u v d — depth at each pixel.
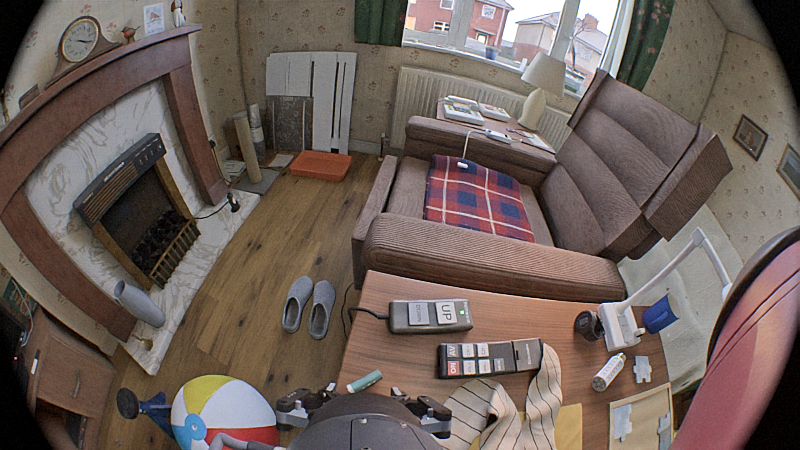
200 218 1.095
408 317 0.332
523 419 0.235
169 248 0.791
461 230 0.513
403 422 0.077
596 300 0.448
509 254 0.477
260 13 1.104
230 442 0.063
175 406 0.301
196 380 0.408
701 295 0.556
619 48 0.786
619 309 0.344
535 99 1.068
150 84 0.552
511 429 0.224
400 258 0.451
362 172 1.668
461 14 1.160
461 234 0.502
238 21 1.130
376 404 0.100
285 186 1.463
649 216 0.366
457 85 1.287
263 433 0.388
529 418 0.227
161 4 0.332
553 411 0.233
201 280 0.877
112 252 0.492
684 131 0.258
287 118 1.611
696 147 0.217
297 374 0.721
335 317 0.920
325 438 0.055
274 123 1.642
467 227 0.705
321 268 1.079
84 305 0.295
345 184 1.548
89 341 0.334
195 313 0.773
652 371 0.249
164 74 0.561
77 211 0.288
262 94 1.599
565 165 0.798
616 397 0.232
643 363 0.267
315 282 1.022
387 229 0.486
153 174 0.729
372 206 0.763
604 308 0.357
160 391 0.459
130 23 0.282
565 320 0.363
